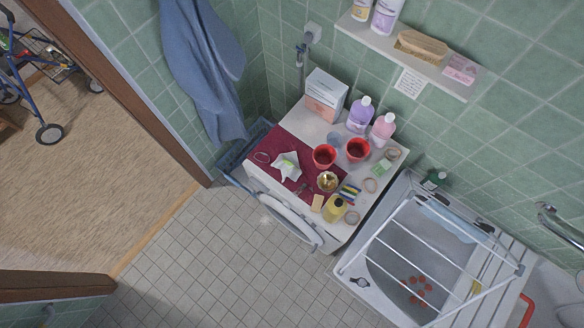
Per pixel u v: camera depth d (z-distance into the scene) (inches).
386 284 74.96
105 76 40.20
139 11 38.99
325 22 49.65
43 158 92.78
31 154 93.27
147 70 45.73
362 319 76.81
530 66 34.07
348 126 57.57
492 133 45.02
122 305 78.05
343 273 60.02
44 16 30.53
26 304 54.80
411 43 36.77
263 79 77.54
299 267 81.33
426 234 77.87
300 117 59.61
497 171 50.55
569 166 40.78
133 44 41.16
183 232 84.70
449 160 56.57
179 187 89.38
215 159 82.57
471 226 46.95
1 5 72.37
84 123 97.10
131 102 46.45
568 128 36.76
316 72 52.85
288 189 54.31
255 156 56.61
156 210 86.94
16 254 82.61
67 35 33.37
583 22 27.89
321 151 55.33
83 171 91.24
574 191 43.41
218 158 83.59
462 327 55.36
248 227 85.16
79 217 86.25
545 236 55.49
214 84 54.59
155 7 40.52
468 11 33.82
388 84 51.52
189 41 43.50
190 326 76.32
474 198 60.77
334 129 58.65
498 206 57.72
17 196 88.48
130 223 85.62
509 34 32.89
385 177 55.14
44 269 81.21
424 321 72.01
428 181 62.52
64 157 92.88
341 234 51.52
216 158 82.59
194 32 43.30
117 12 36.79
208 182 86.77
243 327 76.22
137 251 82.70
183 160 68.73
